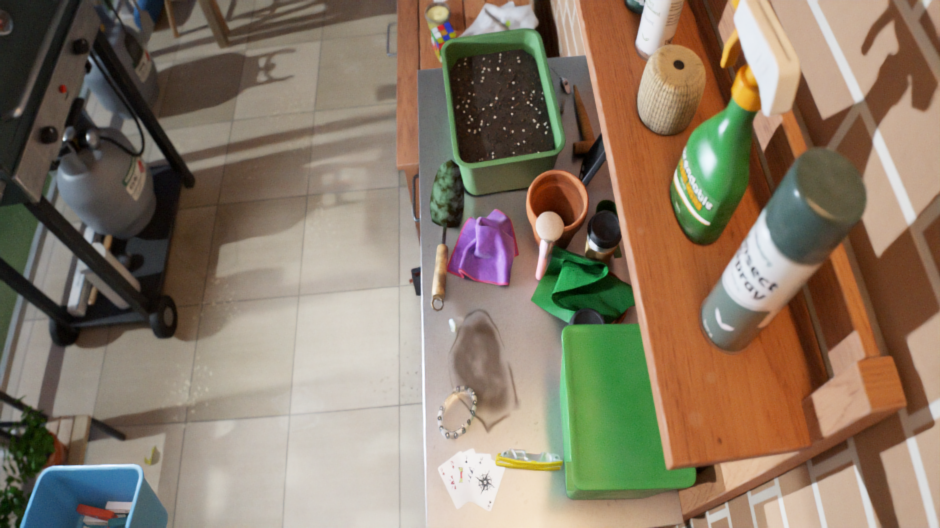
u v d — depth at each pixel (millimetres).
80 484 703
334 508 1739
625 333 806
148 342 1998
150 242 2056
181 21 2742
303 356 1957
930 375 406
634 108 685
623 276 1059
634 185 637
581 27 764
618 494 807
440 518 890
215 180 2297
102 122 2476
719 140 510
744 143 500
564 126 1217
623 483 717
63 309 1890
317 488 1766
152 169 2205
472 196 1148
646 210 622
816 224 370
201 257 2142
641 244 604
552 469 911
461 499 900
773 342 552
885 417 444
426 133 1222
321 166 2305
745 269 459
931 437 405
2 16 1245
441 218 1123
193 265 2129
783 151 546
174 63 2612
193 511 1742
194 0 2808
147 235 2070
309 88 2494
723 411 525
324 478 1779
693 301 574
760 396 529
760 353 548
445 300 1051
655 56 626
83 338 2012
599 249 989
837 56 499
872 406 420
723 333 526
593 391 771
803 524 605
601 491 761
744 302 477
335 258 2119
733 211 554
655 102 630
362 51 2579
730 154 507
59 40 1457
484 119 1139
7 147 1253
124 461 1813
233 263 2126
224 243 2165
